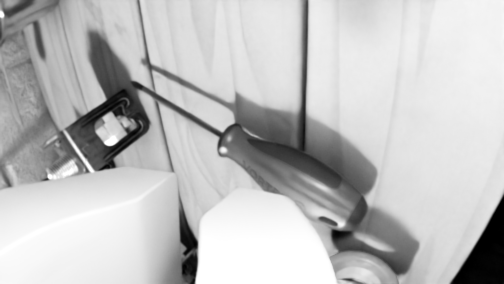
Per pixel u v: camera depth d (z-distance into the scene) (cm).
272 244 5.5
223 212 6.7
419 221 15.6
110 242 6.2
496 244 86.3
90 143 20.4
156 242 7.9
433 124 12.7
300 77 15.2
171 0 16.4
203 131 20.8
